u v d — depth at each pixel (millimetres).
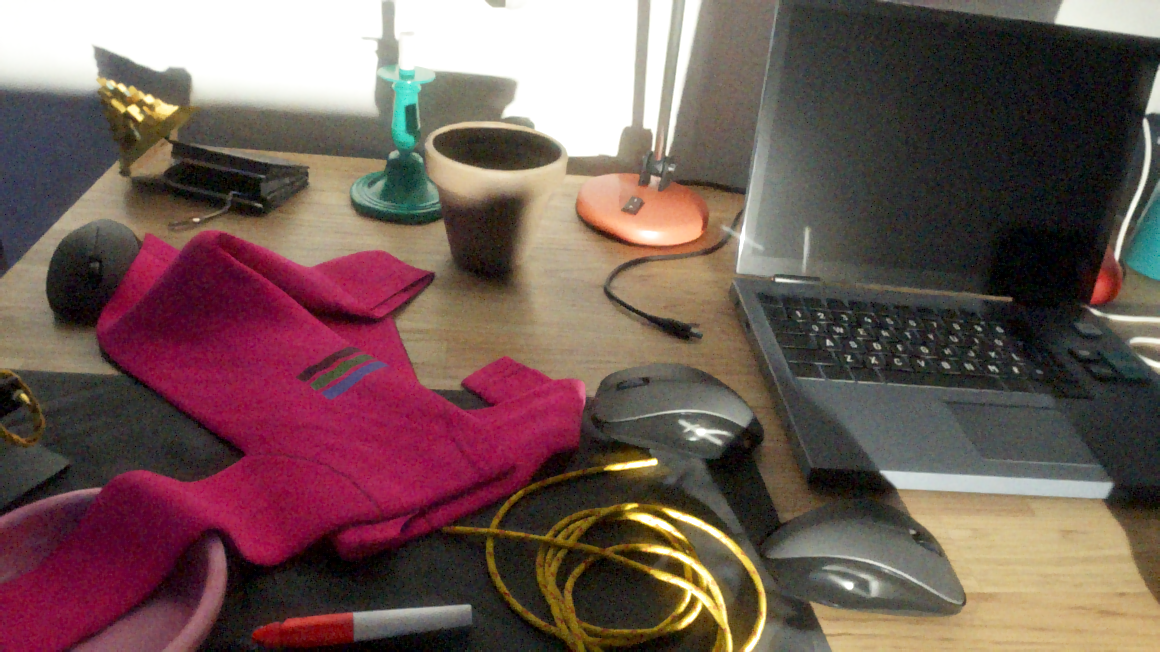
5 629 344
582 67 839
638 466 499
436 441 480
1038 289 714
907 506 501
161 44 791
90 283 557
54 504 384
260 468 449
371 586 404
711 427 503
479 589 410
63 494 389
